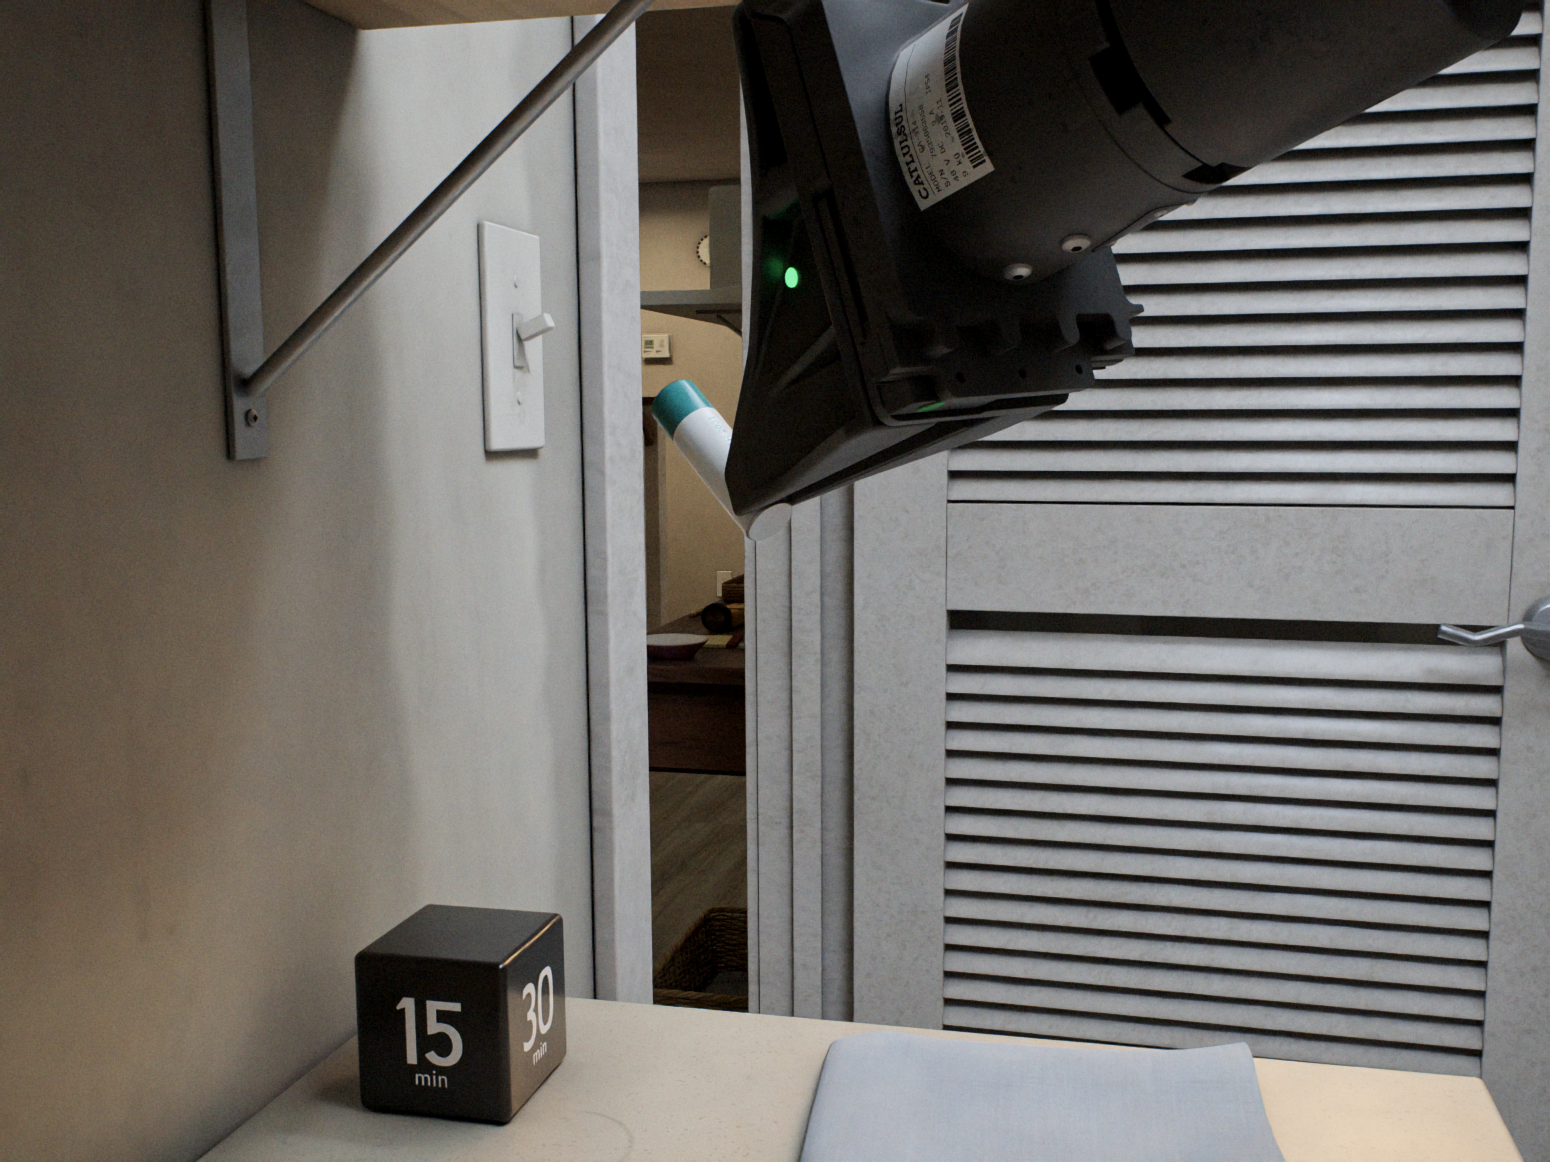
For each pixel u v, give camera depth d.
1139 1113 0.555
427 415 0.701
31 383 0.451
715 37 4.032
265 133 0.567
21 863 0.452
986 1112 0.556
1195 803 1.669
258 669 0.572
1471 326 1.533
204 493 0.536
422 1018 0.560
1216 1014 1.687
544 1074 0.592
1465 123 1.513
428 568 0.706
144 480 0.503
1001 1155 0.525
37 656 0.457
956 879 1.746
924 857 1.745
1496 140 1.650
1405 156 1.534
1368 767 1.607
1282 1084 0.591
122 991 0.499
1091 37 0.264
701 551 6.748
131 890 0.502
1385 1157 0.533
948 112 0.290
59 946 0.469
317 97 0.602
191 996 0.536
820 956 1.825
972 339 0.314
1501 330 1.522
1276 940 1.656
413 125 0.681
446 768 0.730
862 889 1.770
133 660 0.500
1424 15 0.235
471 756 0.757
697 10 3.760
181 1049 0.531
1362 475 1.590
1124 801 1.688
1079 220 0.292
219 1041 0.553
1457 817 1.601
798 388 0.358
